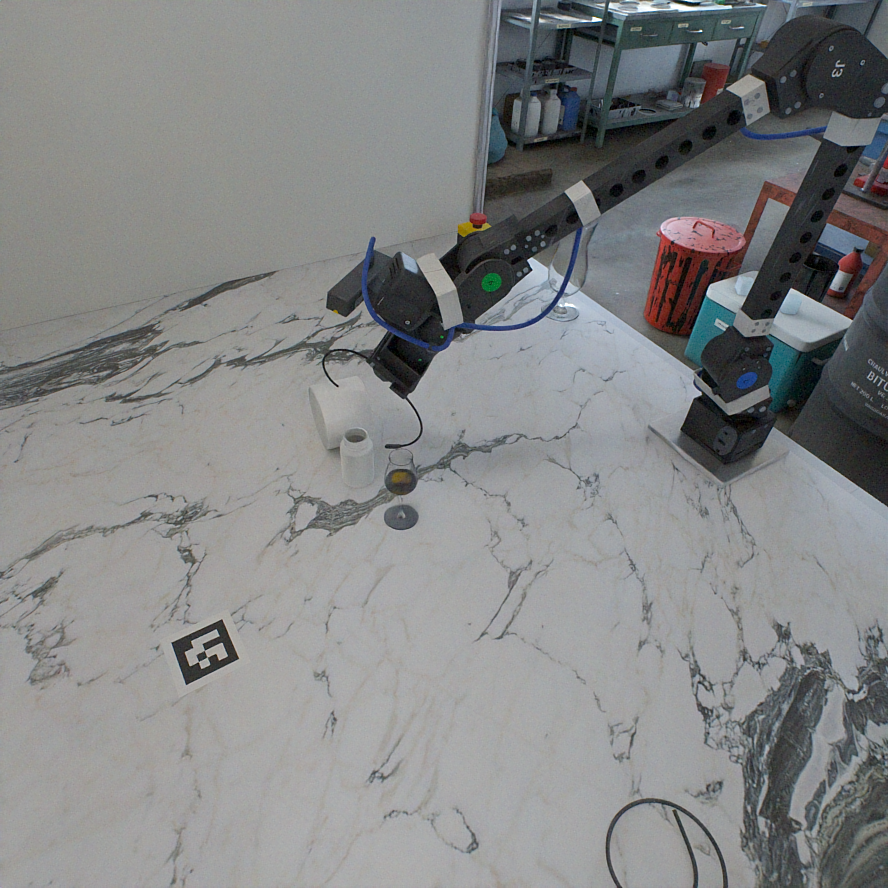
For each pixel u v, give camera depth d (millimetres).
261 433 1004
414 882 572
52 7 944
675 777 648
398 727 674
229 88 1129
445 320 737
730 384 891
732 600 809
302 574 811
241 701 687
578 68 4580
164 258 1254
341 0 1135
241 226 1294
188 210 1222
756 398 917
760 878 586
